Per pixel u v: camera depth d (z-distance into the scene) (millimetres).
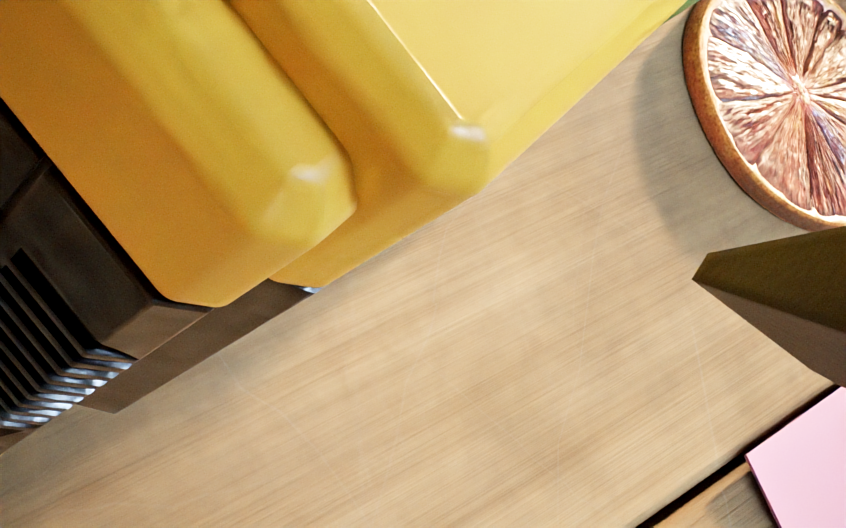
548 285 248
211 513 203
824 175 291
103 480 196
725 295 64
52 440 194
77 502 193
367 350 225
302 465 213
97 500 195
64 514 192
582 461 241
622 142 268
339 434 218
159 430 203
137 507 198
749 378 267
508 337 240
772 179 282
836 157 295
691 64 281
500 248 245
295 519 210
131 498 198
